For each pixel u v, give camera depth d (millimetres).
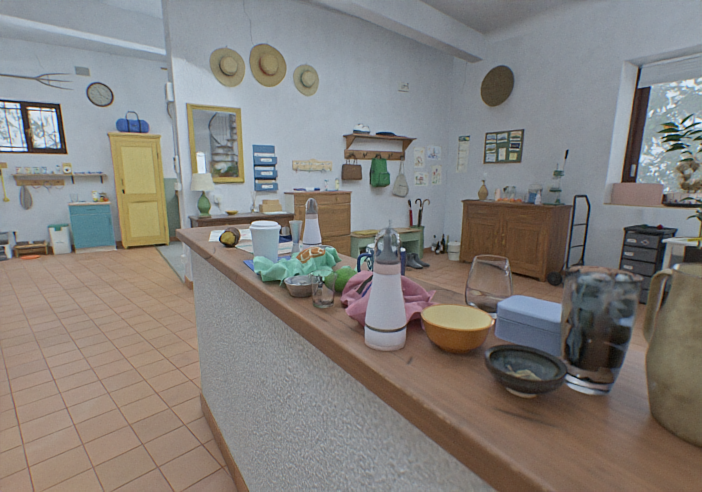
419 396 461
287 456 1011
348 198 4747
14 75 5513
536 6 4259
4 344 2811
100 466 1640
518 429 401
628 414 426
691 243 3241
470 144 5586
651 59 3837
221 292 1424
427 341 612
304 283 844
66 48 5810
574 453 366
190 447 1754
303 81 4372
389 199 5470
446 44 4613
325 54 4538
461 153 5736
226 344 1448
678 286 381
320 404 803
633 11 3777
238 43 3981
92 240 6087
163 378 2345
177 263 5362
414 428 546
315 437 843
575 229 4473
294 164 4546
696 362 359
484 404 444
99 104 6112
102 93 6124
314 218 1269
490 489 440
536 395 463
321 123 4668
